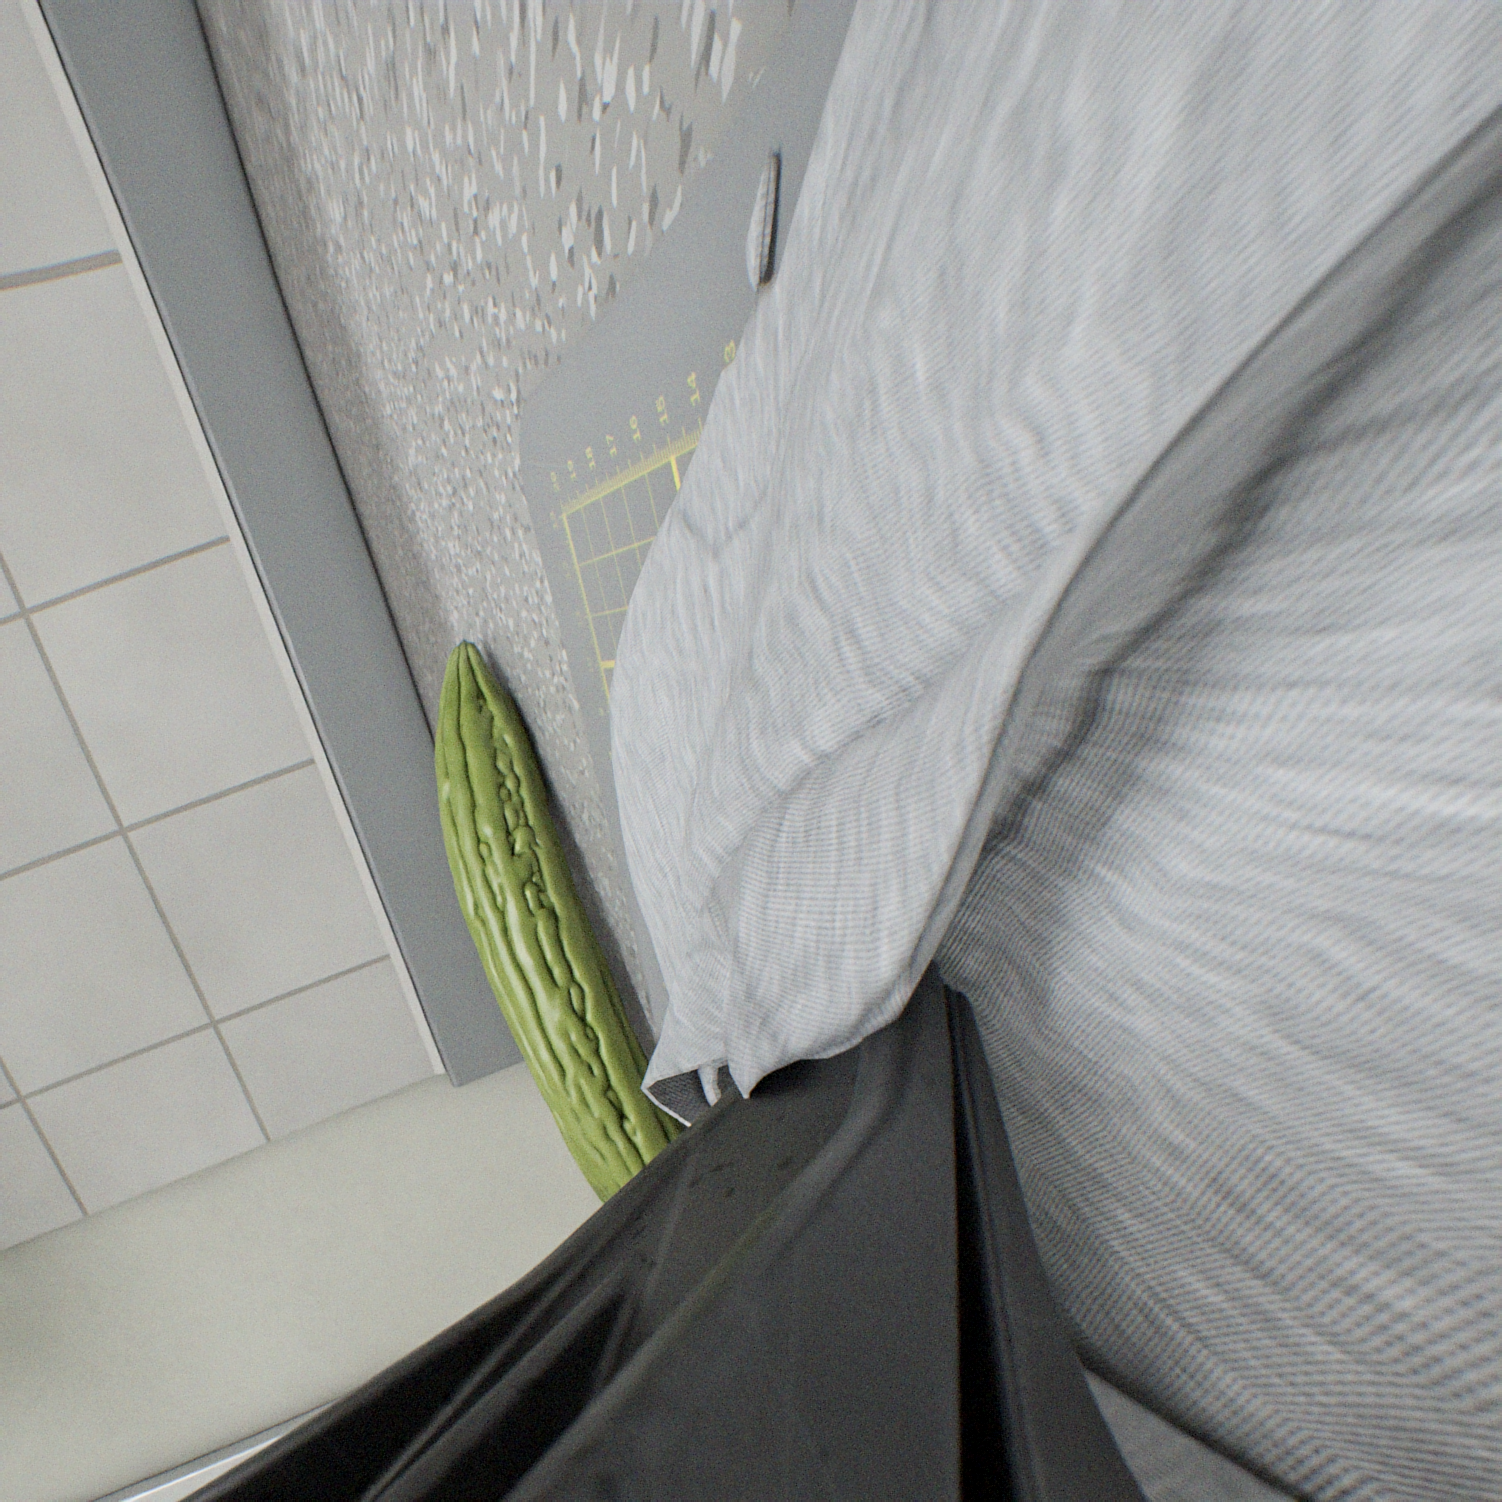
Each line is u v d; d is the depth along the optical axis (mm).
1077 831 67
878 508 70
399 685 406
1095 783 65
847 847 66
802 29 95
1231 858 59
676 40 114
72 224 348
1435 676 54
